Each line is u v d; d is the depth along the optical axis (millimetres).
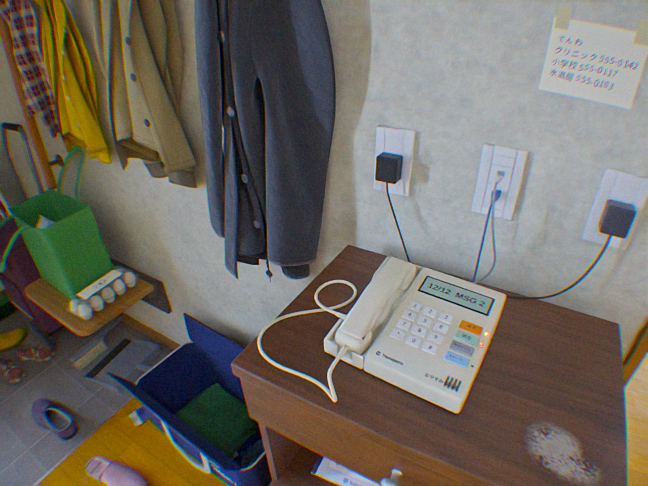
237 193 792
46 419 1196
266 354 530
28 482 1058
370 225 780
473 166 619
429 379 455
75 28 864
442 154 635
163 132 816
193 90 830
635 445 1167
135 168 1086
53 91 981
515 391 472
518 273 671
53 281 1225
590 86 476
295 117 697
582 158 528
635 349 609
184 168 879
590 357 514
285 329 572
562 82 492
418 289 565
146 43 730
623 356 639
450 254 722
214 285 1176
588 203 554
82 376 1443
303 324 581
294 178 730
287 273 925
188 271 1213
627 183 504
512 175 586
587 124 503
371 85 635
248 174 753
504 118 558
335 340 518
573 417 435
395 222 748
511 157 574
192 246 1131
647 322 586
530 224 618
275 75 650
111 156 1121
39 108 1068
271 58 635
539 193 586
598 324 570
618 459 382
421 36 556
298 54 626
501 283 698
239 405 1277
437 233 714
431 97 597
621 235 515
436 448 412
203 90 642
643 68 432
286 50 633
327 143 702
